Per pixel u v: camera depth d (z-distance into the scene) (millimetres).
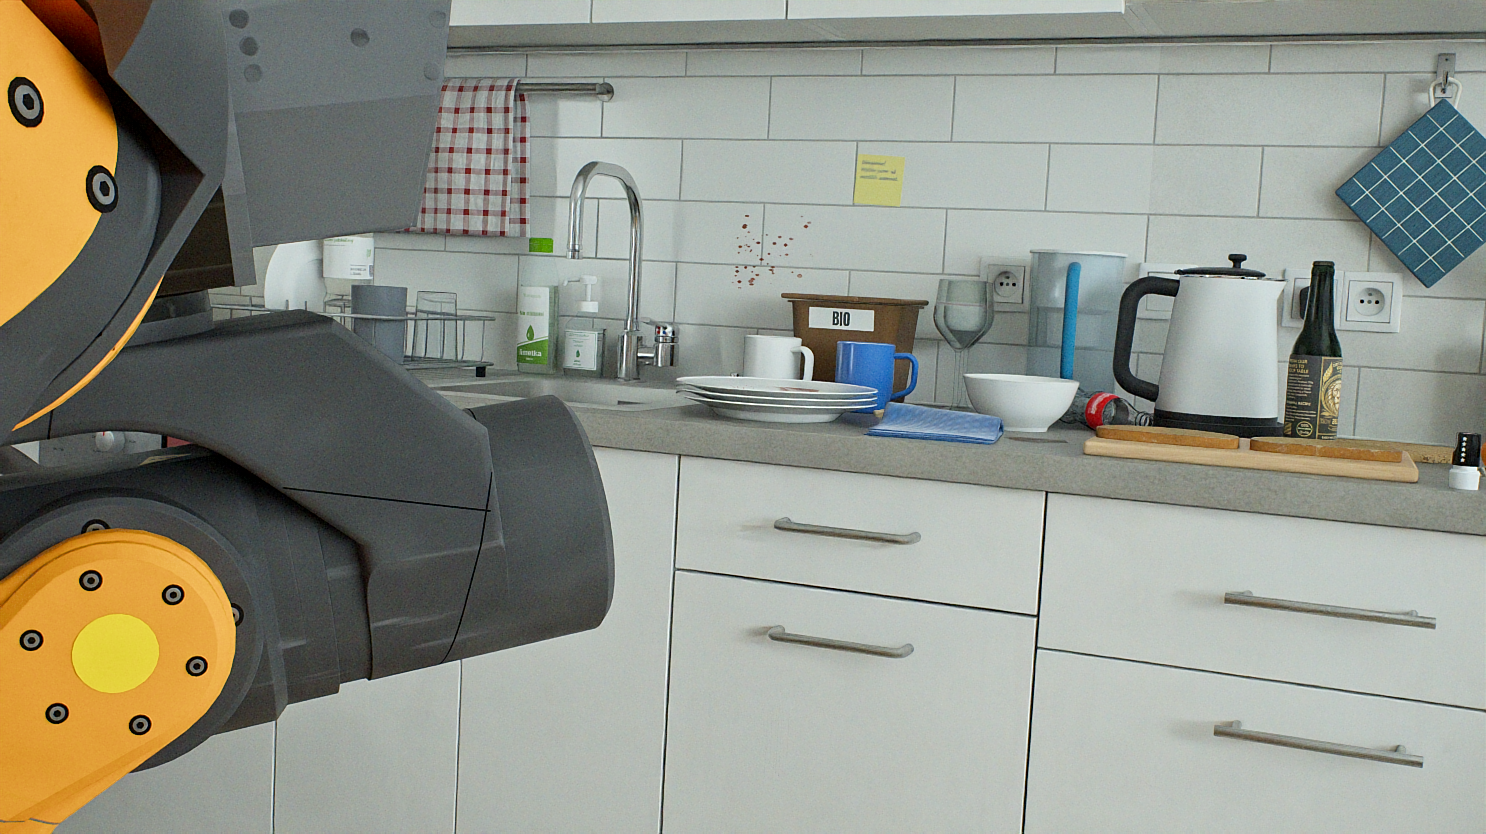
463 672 1993
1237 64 2137
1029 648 1698
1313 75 2099
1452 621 1528
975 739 1728
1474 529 1497
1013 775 1713
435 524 633
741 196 2441
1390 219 2045
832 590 1794
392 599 637
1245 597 1563
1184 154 2172
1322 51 2093
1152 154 2189
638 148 2508
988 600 1713
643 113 2501
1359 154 2082
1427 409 2067
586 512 667
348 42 569
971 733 1729
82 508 579
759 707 1830
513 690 1965
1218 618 1616
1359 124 2080
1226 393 1942
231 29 553
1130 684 1656
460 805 2007
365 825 2069
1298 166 2113
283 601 618
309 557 622
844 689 1786
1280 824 1603
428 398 627
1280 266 2130
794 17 2049
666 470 1861
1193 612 1626
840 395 1863
